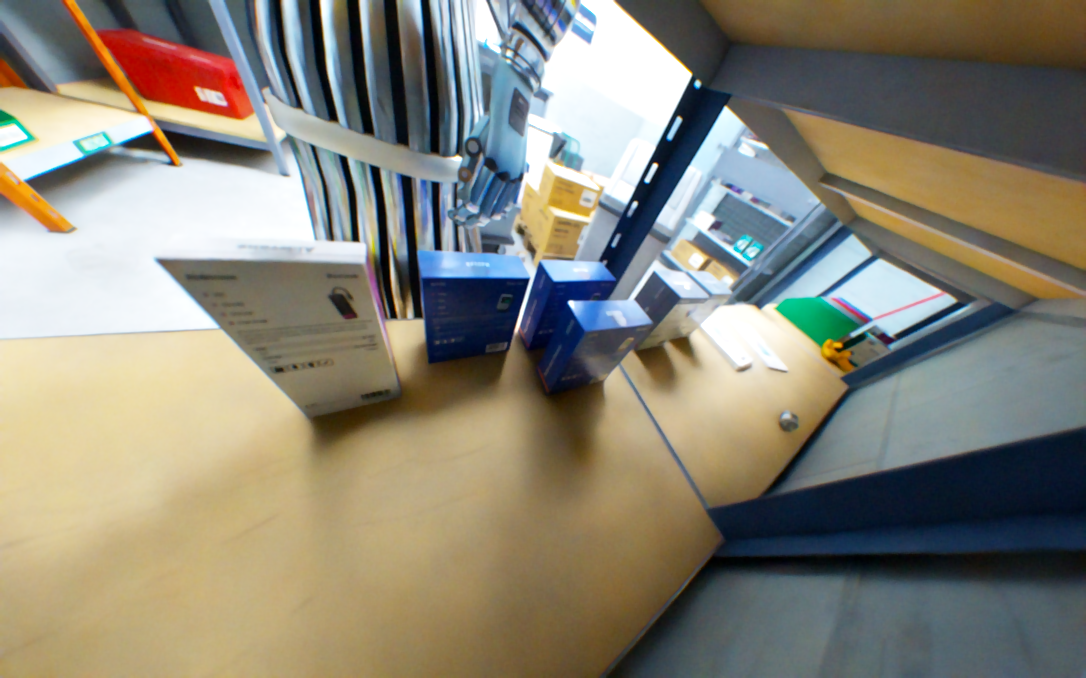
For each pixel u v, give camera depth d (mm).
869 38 147
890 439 318
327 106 273
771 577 204
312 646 141
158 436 176
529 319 346
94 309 633
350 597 159
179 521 154
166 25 1416
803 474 366
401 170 315
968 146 130
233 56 1010
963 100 130
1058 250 262
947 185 263
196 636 130
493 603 180
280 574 155
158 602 132
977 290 544
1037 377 262
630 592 213
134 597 131
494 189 323
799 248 1925
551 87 2551
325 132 281
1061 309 361
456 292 235
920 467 154
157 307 692
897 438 310
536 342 362
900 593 137
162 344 214
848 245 1683
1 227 682
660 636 206
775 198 1685
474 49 336
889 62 151
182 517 155
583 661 175
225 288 118
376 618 157
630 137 3293
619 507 261
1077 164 106
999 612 106
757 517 244
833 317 878
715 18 206
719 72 242
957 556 138
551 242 1488
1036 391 240
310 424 215
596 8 2220
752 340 692
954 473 143
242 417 201
